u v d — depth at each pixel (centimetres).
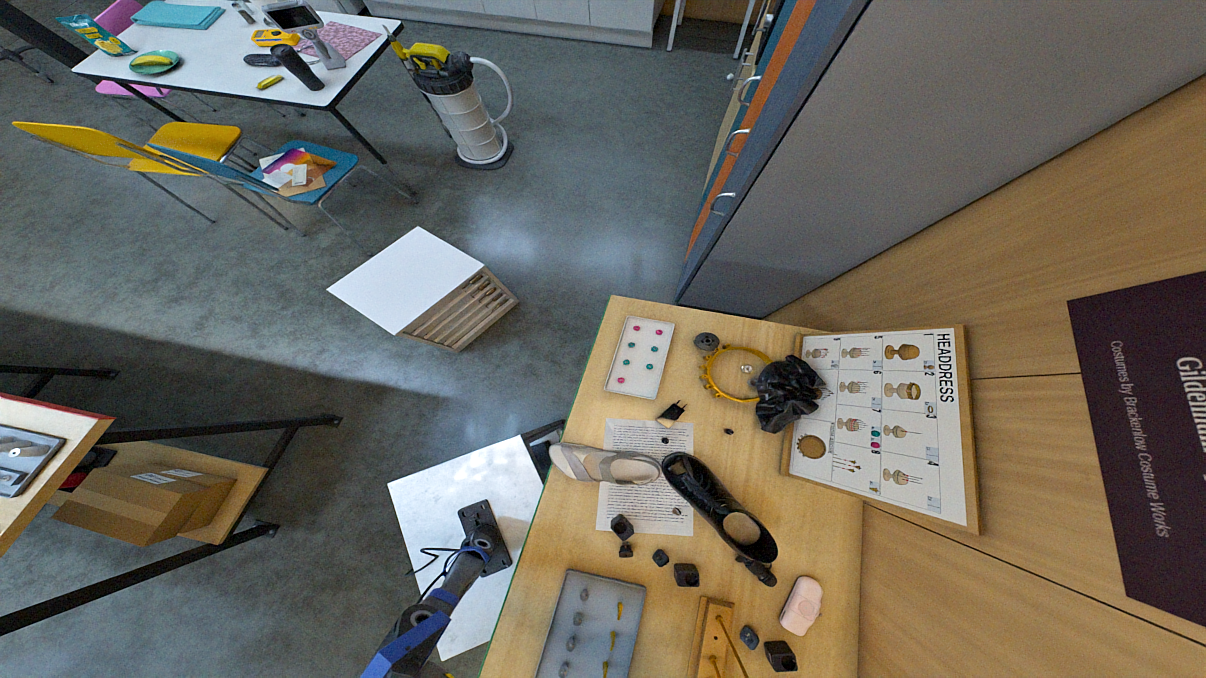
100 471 123.5
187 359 178.7
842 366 81.3
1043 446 50.2
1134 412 42.4
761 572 72.1
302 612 139.0
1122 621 38.7
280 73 154.5
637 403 88.2
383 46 163.3
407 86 257.2
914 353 70.7
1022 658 45.8
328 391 172.3
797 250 106.3
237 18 170.1
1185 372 39.5
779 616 71.8
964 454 58.5
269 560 145.6
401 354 179.3
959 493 56.9
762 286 138.6
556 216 212.1
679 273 196.9
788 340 94.5
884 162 67.7
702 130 239.3
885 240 92.7
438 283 136.2
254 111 247.6
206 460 140.9
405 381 174.0
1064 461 47.5
